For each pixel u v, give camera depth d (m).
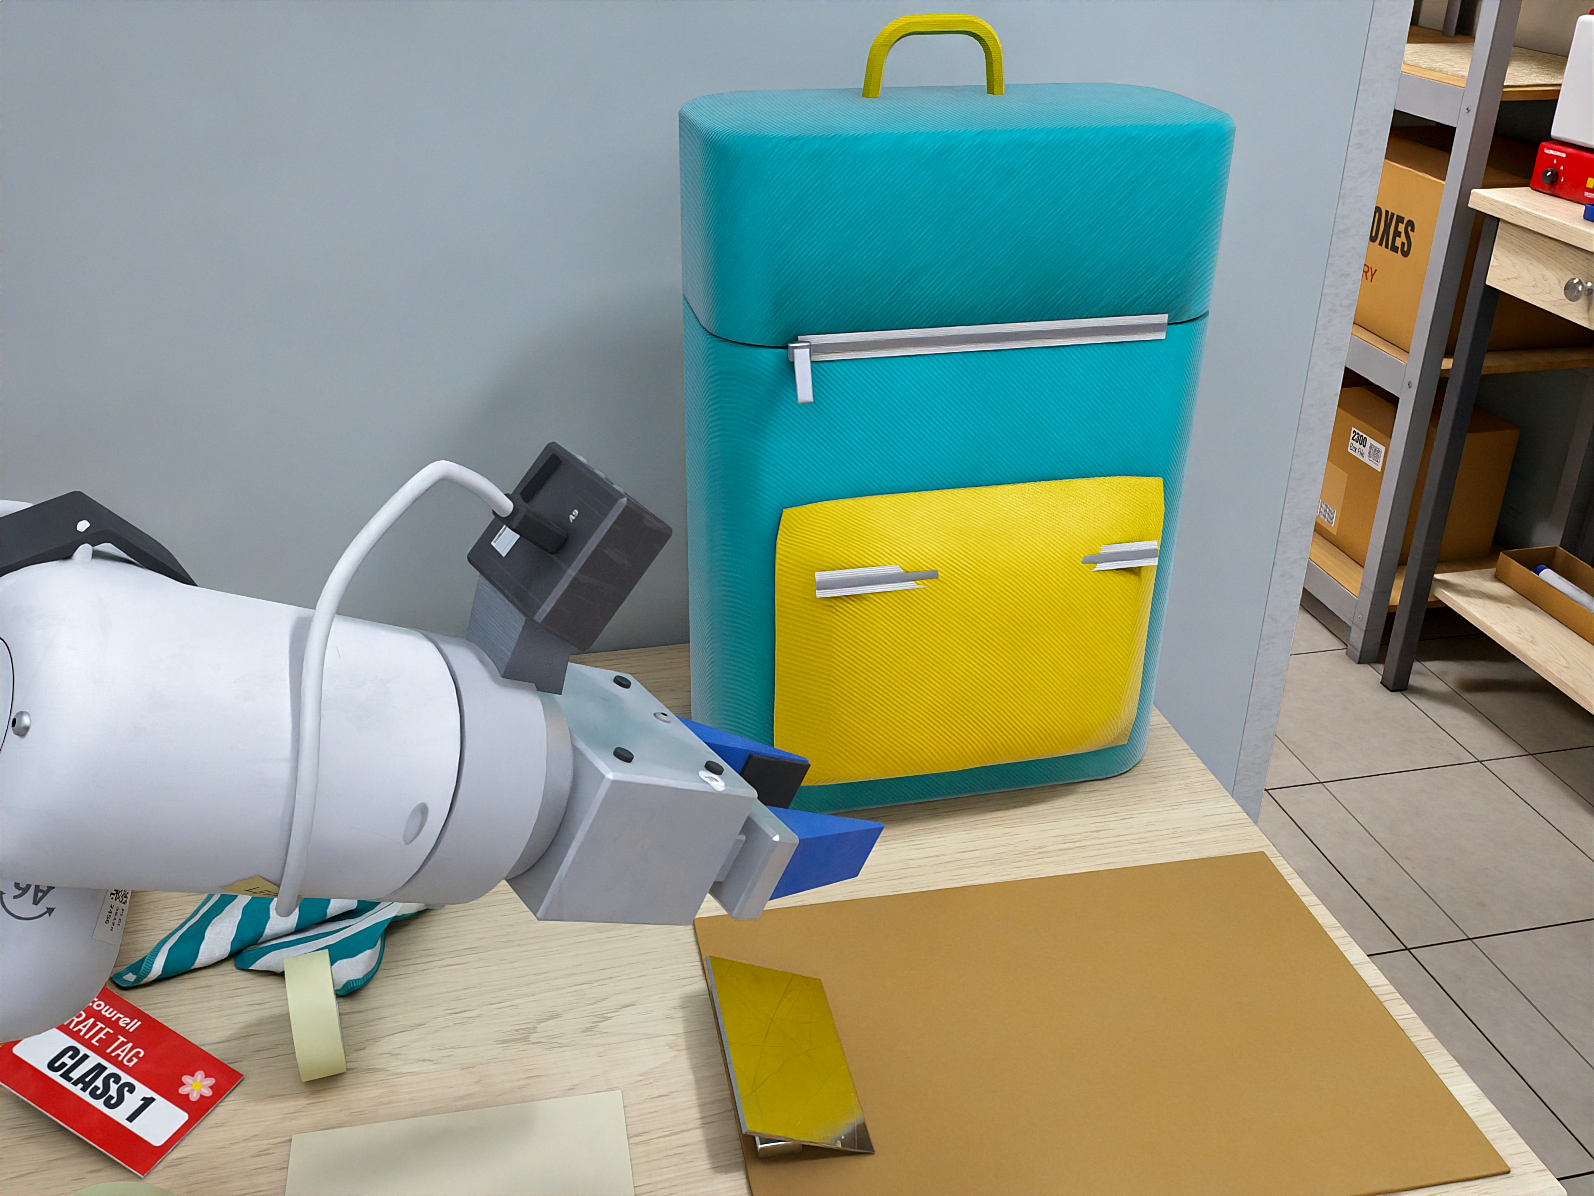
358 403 0.918
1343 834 2.361
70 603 0.332
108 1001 0.687
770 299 0.715
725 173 0.697
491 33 0.841
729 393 0.746
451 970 0.744
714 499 0.782
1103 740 0.848
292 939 0.754
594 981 0.738
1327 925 0.783
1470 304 2.435
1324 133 0.984
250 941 0.745
